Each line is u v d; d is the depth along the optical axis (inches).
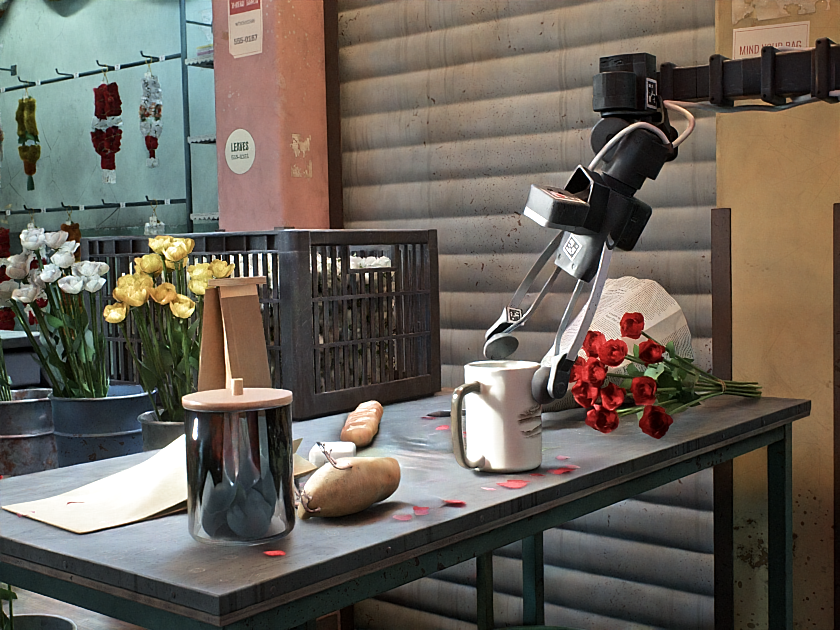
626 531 82.96
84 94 204.48
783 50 45.75
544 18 84.83
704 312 77.93
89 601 36.38
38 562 36.51
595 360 52.91
